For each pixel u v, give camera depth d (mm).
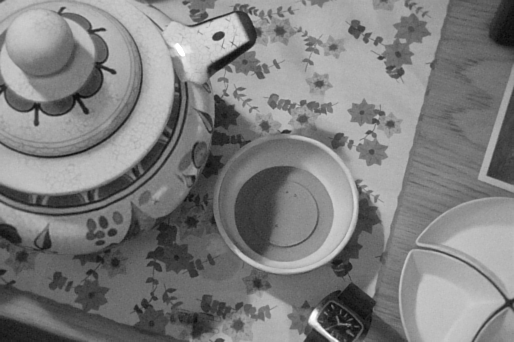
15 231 535
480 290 622
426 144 677
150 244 644
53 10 516
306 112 683
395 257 645
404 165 669
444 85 695
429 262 628
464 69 700
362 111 685
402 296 613
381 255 644
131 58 520
